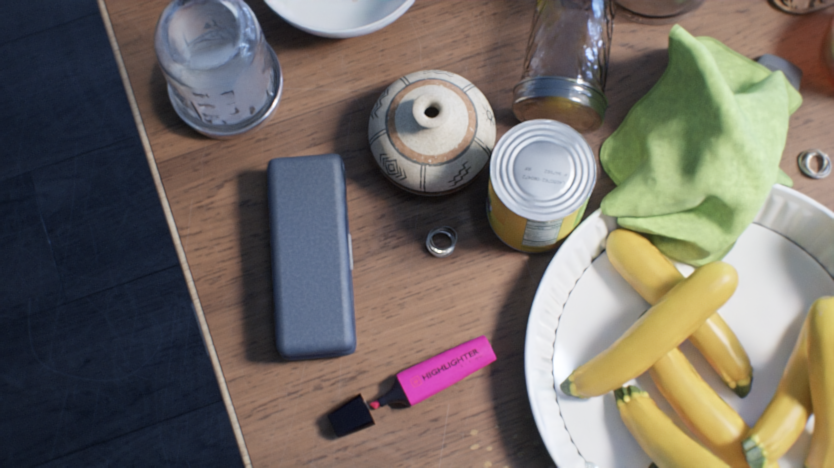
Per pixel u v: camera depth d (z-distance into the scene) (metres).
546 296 1.048
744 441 0.992
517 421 1.055
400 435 1.053
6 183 1.881
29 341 1.827
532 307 1.038
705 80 1.015
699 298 1.001
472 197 1.099
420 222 1.095
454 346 1.070
